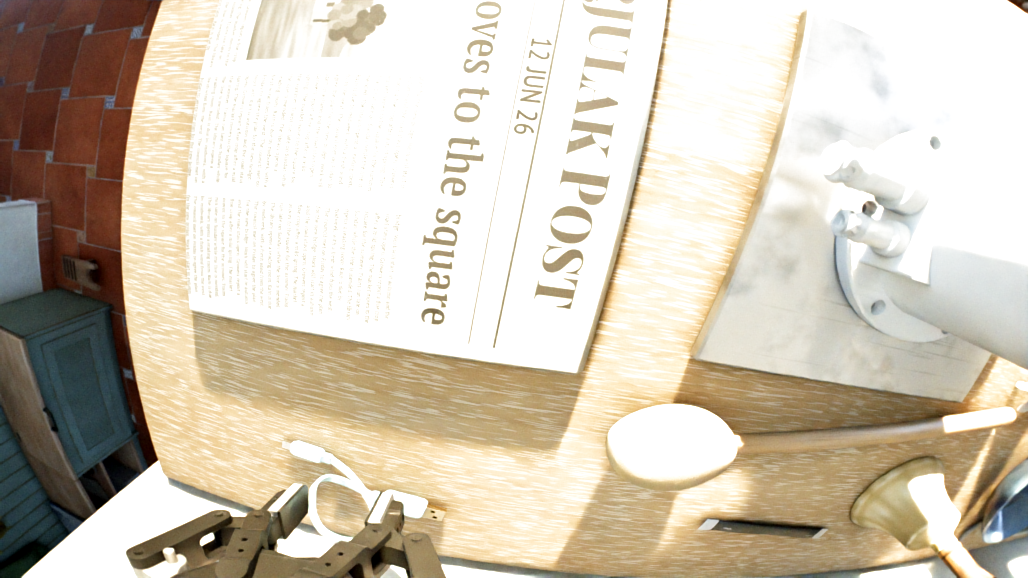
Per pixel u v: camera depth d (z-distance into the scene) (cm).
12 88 113.7
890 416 19.9
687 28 14.9
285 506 18.6
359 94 16.5
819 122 14.8
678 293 18.8
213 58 16.2
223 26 15.6
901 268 12.9
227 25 15.6
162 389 23.9
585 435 21.7
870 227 12.9
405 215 18.0
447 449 22.8
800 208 16.1
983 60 12.6
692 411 18.3
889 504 20.0
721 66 15.4
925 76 13.1
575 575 27.5
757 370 18.8
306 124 17.0
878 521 20.4
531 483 23.2
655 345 19.7
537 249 18.0
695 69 15.6
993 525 20.8
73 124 117.9
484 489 23.7
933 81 13.1
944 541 15.4
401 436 22.8
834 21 13.0
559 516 24.0
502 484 23.4
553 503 23.6
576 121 16.1
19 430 115.7
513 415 21.7
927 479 19.4
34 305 120.9
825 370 18.3
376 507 19.5
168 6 16.0
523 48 15.3
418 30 15.3
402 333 19.8
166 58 17.0
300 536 27.1
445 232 18.1
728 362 18.7
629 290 19.0
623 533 24.2
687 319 19.2
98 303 138.0
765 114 15.8
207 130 17.4
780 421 20.5
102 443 139.3
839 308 17.3
